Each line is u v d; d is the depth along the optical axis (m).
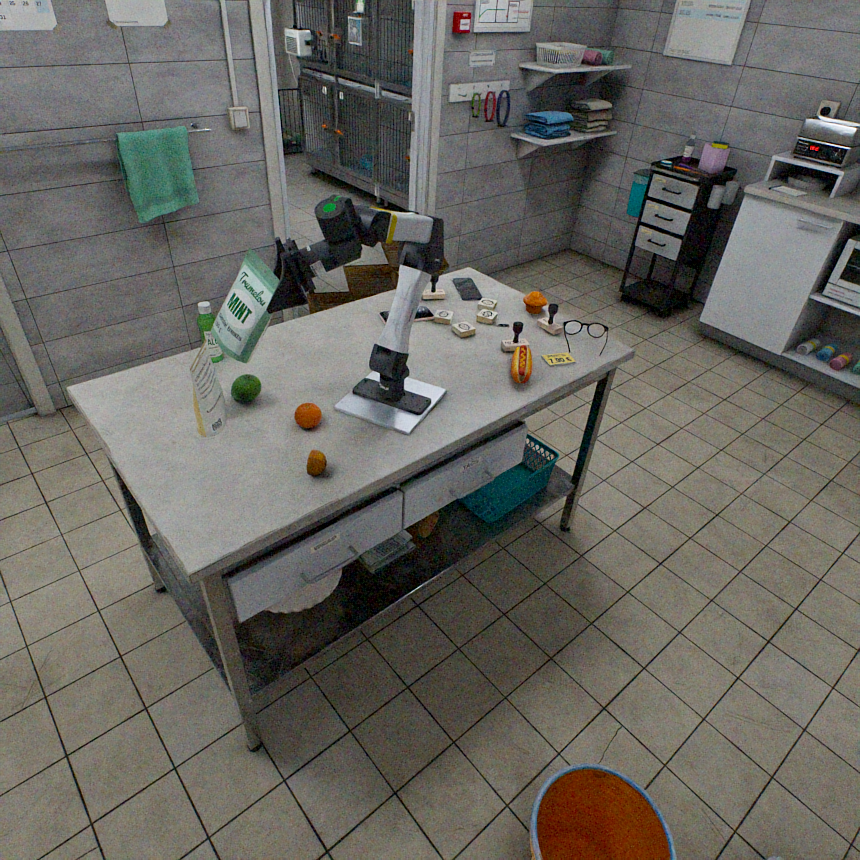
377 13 4.344
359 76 4.734
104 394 1.503
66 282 2.496
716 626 2.010
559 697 1.783
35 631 1.860
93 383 1.538
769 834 1.526
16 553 2.090
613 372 1.878
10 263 2.334
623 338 3.573
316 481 1.297
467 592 2.064
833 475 2.670
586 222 4.481
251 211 2.861
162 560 1.804
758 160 3.454
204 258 2.827
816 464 2.725
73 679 1.746
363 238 1.157
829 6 2.965
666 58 3.631
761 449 2.791
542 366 1.725
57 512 2.249
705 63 3.479
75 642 1.838
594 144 4.200
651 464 2.661
